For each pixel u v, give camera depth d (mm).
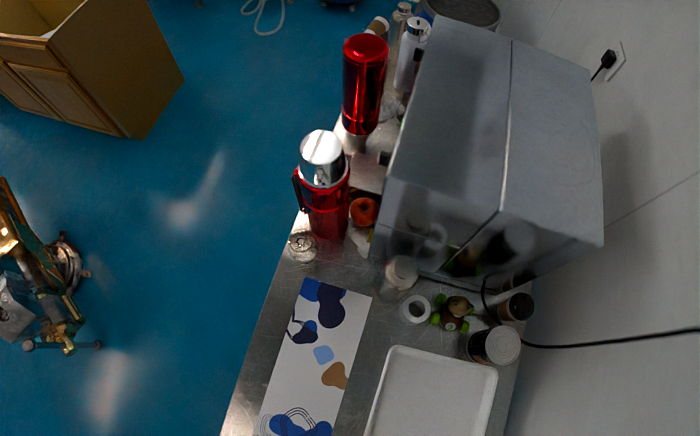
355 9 2318
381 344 758
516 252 535
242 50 2082
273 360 726
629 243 544
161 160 1729
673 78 486
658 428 345
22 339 940
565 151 482
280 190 1708
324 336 755
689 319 361
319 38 2160
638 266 503
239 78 1981
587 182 464
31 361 1252
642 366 420
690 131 432
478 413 700
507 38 576
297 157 1785
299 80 1995
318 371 724
